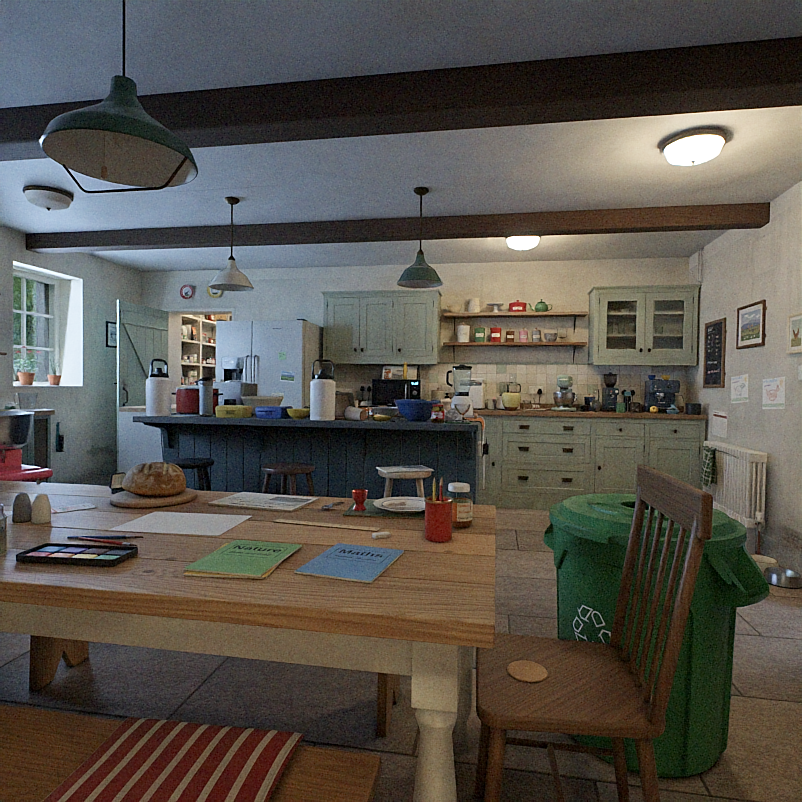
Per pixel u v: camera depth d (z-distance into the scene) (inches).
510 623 102.39
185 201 154.19
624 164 124.88
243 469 144.49
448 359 227.39
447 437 134.49
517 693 46.94
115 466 236.57
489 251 205.50
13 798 34.55
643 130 108.45
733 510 153.82
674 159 113.47
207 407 136.87
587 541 64.15
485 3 73.35
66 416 209.12
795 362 134.39
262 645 39.92
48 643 79.57
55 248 187.92
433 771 36.99
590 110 87.99
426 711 37.20
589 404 203.27
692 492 42.29
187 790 33.30
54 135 55.36
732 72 80.87
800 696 79.08
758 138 111.28
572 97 84.94
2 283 181.14
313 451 140.68
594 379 216.93
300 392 206.22
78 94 97.92
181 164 55.95
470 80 87.62
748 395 159.13
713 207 150.85
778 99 83.93
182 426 147.06
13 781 36.02
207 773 34.79
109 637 42.14
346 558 45.92
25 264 190.21
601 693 47.09
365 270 232.82
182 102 96.52
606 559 62.39
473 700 76.91
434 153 120.45
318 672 83.89
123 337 220.10
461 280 225.82
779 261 142.90
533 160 123.39
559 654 53.94
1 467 95.71
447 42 81.68
